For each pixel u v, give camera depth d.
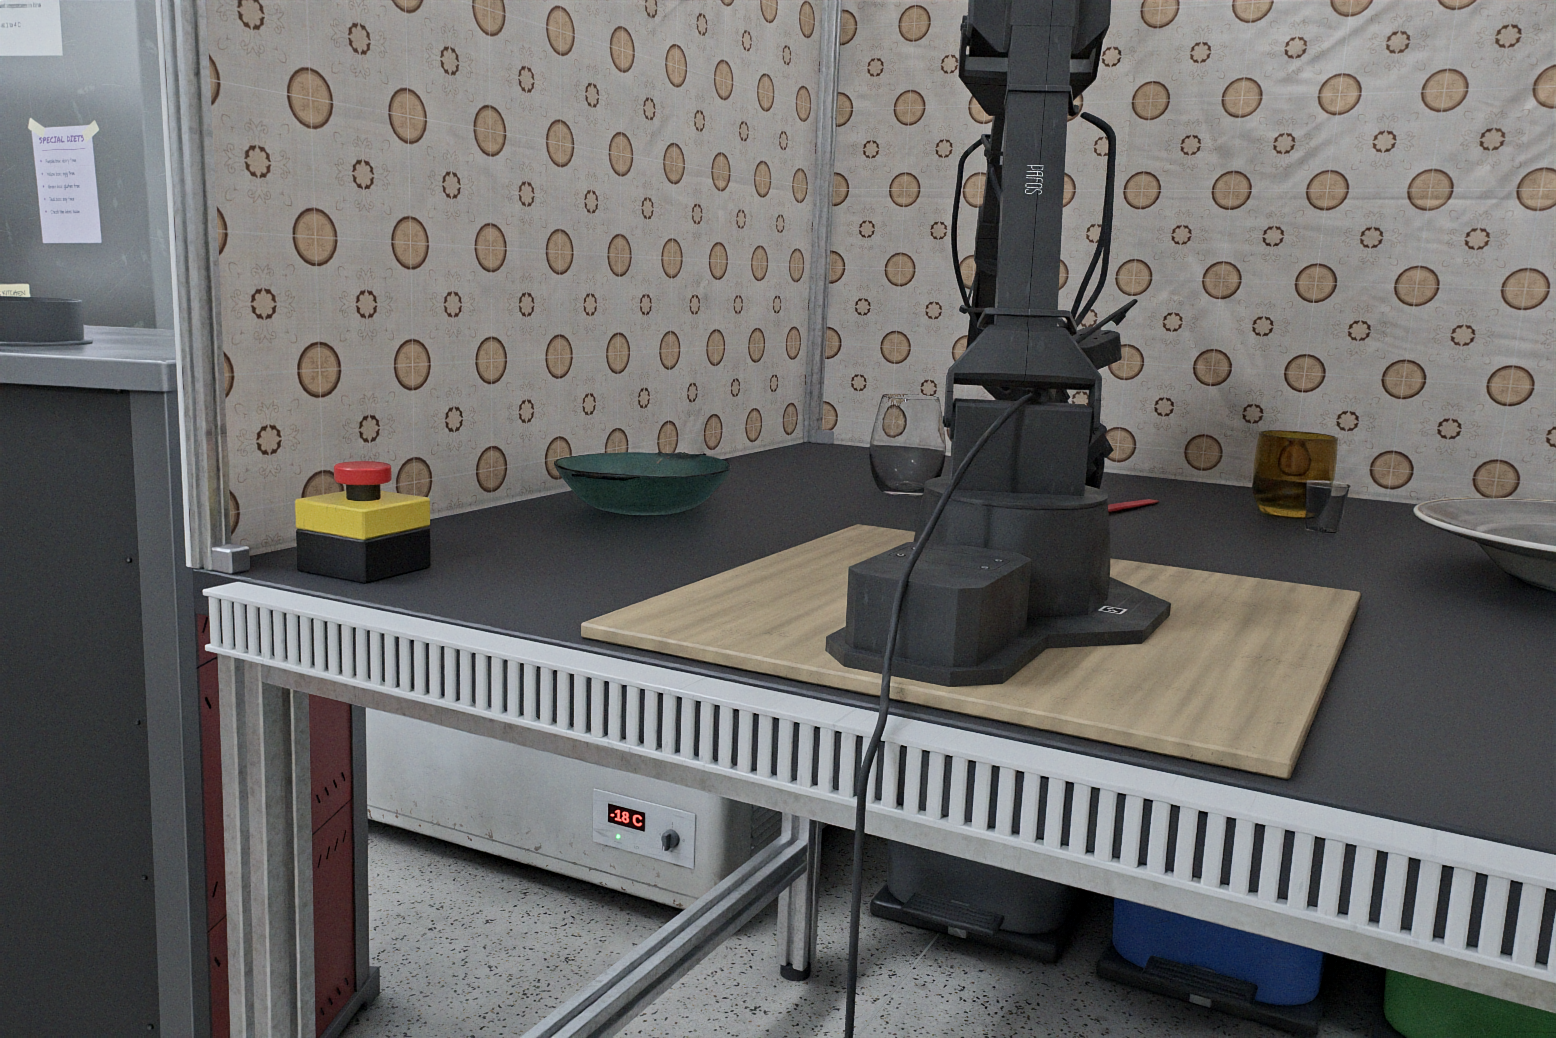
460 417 1.192
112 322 2.241
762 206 1.639
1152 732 0.655
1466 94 1.410
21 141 2.274
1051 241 0.874
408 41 1.082
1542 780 0.643
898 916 2.103
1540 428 1.423
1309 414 1.528
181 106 0.891
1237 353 1.555
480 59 1.160
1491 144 1.406
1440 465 1.472
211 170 0.910
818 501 1.347
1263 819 0.591
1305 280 1.509
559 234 1.287
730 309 1.600
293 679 0.940
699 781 0.785
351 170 1.045
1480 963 0.558
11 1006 1.376
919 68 1.685
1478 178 1.416
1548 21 1.368
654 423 1.480
